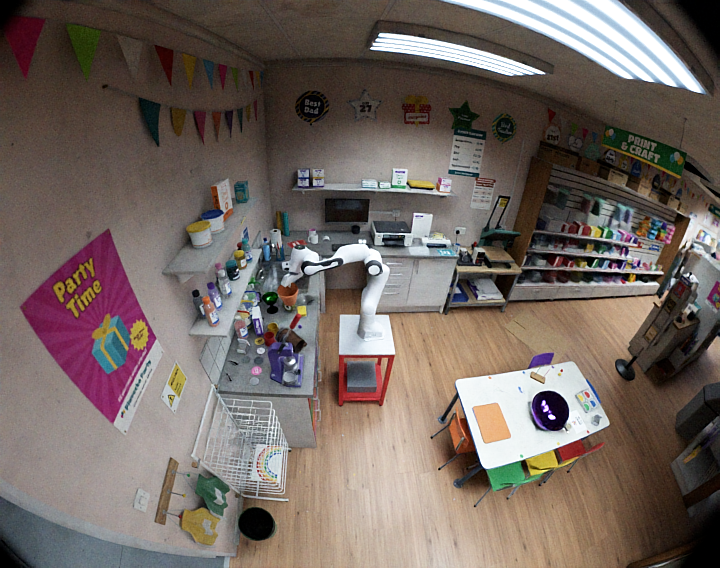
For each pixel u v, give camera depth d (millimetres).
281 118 2568
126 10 411
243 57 1601
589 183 2967
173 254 1129
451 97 2464
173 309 1130
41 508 235
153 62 701
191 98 1080
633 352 2703
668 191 2647
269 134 2663
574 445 1621
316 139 2736
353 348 2020
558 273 3673
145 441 786
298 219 3295
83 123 476
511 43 1047
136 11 456
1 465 180
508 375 2012
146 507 651
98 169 593
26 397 324
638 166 2690
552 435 1516
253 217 2453
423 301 3399
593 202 3145
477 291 3544
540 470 1515
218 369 1599
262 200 2749
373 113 2575
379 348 2025
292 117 2572
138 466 702
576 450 1578
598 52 578
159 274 1016
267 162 2849
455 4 644
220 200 1374
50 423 380
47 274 439
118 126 636
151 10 541
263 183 2746
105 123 569
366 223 3199
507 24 802
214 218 1271
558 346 2999
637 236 3495
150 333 932
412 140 2773
